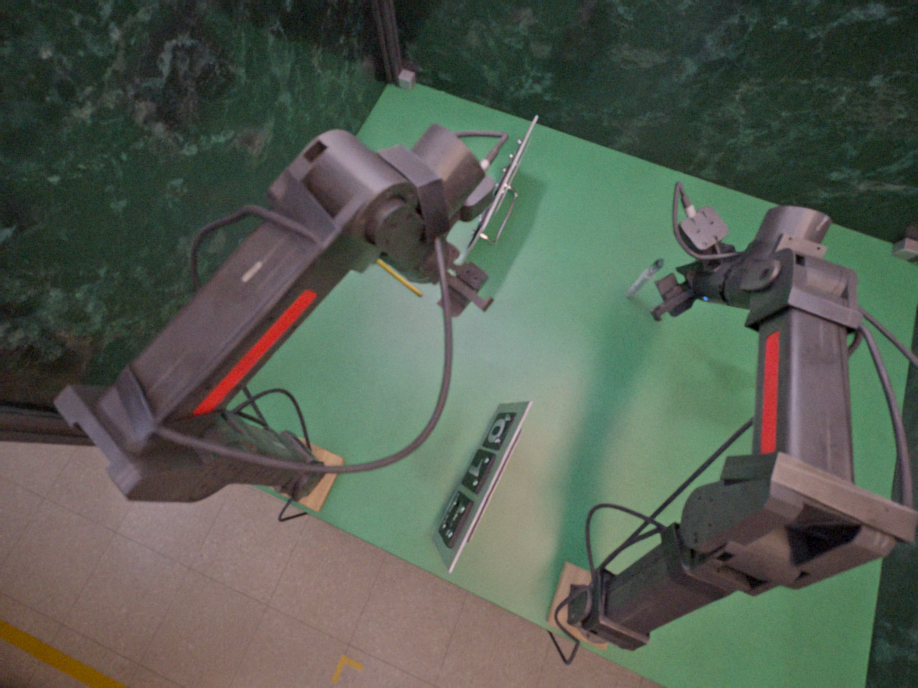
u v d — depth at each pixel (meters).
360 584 1.418
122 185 0.486
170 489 0.297
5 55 0.353
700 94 0.721
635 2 0.638
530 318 0.790
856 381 0.752
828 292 0.393
